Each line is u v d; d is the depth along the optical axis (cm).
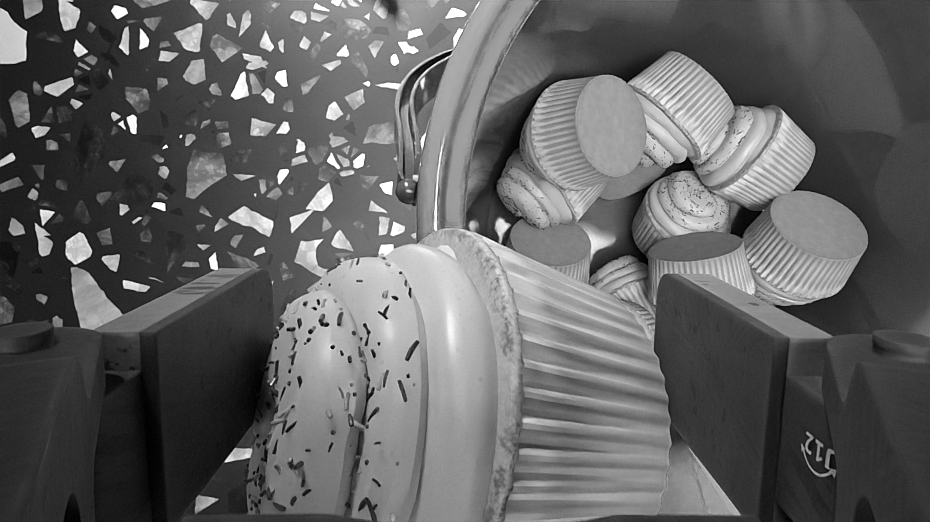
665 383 9.6
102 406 5.6
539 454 7.6
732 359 7.3
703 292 8.3
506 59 20.6
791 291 35.3
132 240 45.7
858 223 35.4
